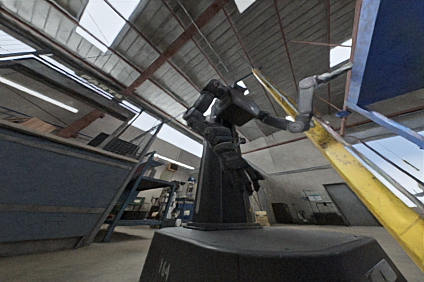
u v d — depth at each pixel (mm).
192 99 7142
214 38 4832
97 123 4956
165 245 229
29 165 938
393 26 316
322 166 6621
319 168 6714
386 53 368
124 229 2264
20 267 608
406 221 437
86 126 4571
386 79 436
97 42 4764
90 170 1196
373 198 512
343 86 6792
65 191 1015
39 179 944
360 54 393
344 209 5315
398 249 1115
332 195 5816
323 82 538
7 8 3985
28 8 4001
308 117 629
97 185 1185
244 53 5313
